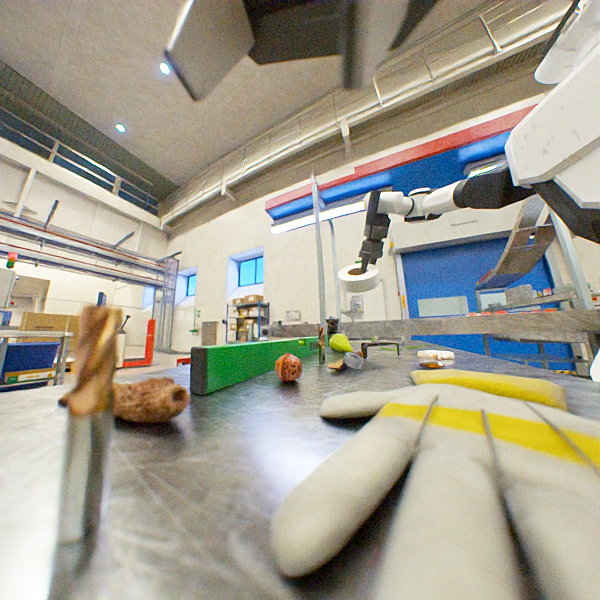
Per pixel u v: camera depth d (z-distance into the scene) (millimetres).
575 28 226
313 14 73
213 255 7012
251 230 6224
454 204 514
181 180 9204
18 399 136
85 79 4892
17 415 110
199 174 8808
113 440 91
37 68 4534
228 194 6574
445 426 79
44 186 5205
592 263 2437
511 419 73
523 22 3250
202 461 79
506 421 73
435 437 71
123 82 5062
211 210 7641
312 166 5434
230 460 81
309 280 4889
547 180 262
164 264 8924
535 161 265
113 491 60
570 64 248
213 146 7451
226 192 6466
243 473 73
